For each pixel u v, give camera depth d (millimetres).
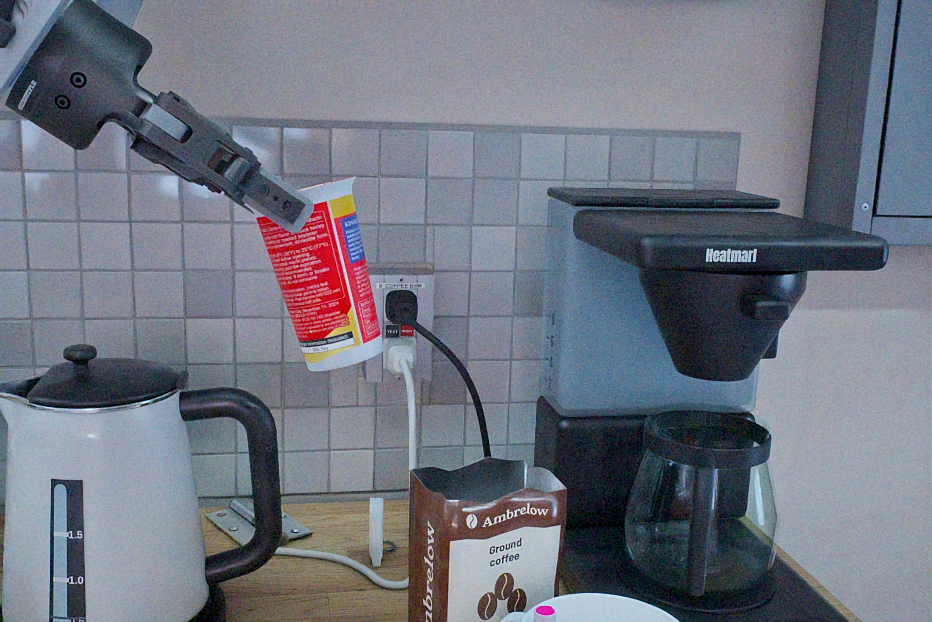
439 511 692
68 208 972
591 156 1055
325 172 1009
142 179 979
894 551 1237
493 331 1078
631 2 1030
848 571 1231
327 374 1055
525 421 1107
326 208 577
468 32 1007
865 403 1184
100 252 986
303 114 995
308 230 575
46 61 508
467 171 1035
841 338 1159
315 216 575
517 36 1017
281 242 580
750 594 807
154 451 722
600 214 816
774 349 899
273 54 978
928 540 1243
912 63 988
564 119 1044
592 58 1036
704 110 1070
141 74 960
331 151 1006
